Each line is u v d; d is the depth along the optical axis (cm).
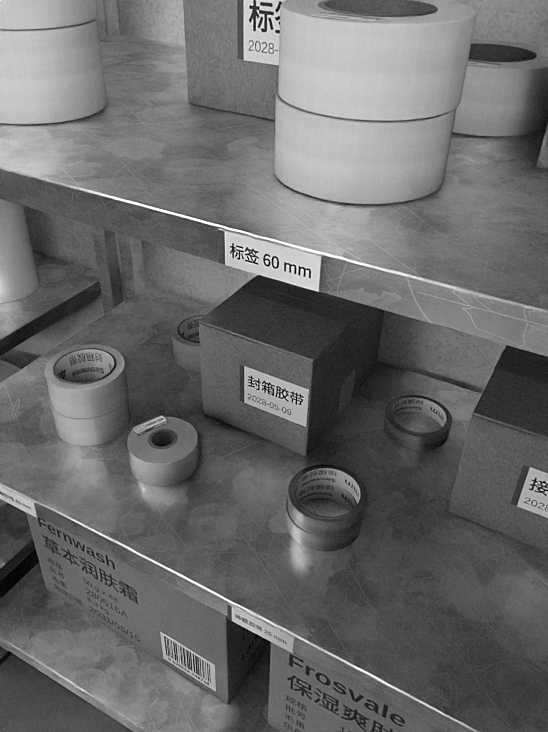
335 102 46.7
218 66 67.7
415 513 82.3
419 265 42.5
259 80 66.1
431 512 82.4
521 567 76.2
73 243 136.3
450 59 46.0
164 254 125.3
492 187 53.8
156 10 101.0
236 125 66.1
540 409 73.9
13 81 62.1
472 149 61.5
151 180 53.5
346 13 46.1
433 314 42.0
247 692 107.6
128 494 83.8
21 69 61.6
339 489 82.2
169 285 128.7
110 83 78.2
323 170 49.7
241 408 91.7
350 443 92.3
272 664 93.9
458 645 68.2
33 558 142.3
